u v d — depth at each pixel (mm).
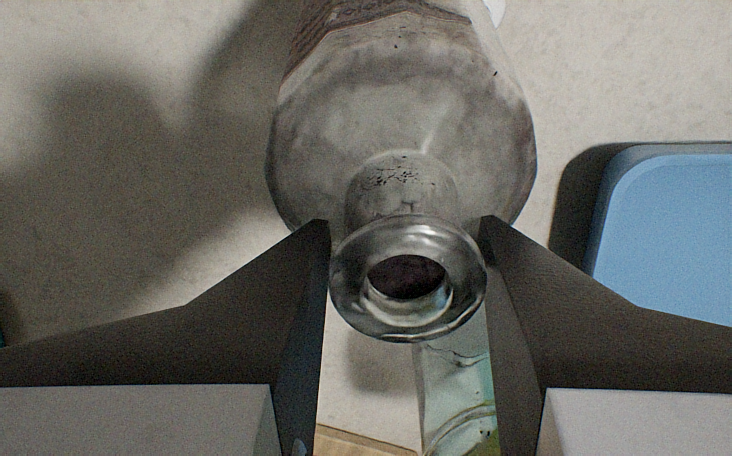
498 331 104
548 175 354
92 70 325
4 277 384
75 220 366
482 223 124
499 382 104
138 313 398
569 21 314
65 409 71
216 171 351
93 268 382
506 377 97
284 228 369
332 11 134
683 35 319
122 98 332
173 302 394
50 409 71
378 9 127
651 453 64
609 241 323
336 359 418
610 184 328
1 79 328
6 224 367
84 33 316
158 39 317
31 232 370
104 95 331
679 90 332
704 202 361
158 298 393
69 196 359
